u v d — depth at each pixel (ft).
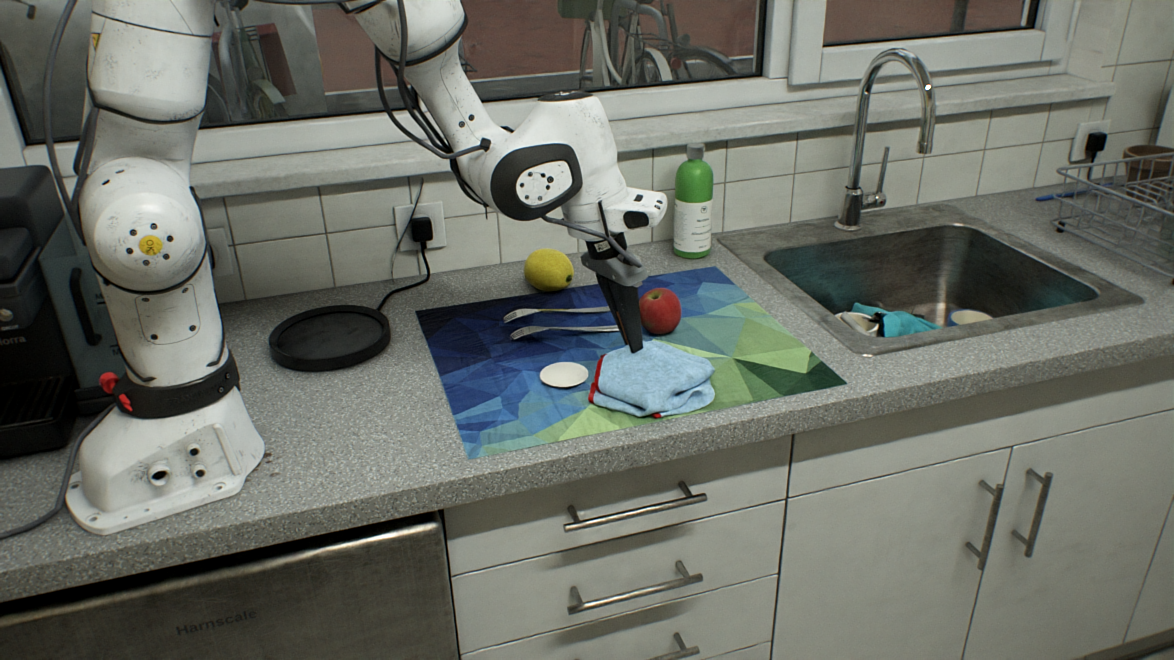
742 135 5.422
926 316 5.844
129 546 3.181
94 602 3.245
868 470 4.368
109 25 2.783
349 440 3.739
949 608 5.063
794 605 4.639
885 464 4.386
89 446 3.337
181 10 2.821
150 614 3.329
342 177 4.799
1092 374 4.566
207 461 3.404
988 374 4.142
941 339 4.382
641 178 5.432
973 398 4.374
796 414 3.884
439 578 3.674
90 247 2.885
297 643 3.596
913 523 4.645
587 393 4.022
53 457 3.678
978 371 4.124
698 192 5.178
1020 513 4.884
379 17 3.035
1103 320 4.547
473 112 3.642
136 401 3.279
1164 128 6.172
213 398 3.363
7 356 3.869
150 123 2.931
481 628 4.042
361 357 4.309
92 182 2.951
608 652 4.365
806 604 4.665
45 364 3.933
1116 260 5.215
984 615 5.198
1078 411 4.659
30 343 3.875
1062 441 4.726
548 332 4.562
